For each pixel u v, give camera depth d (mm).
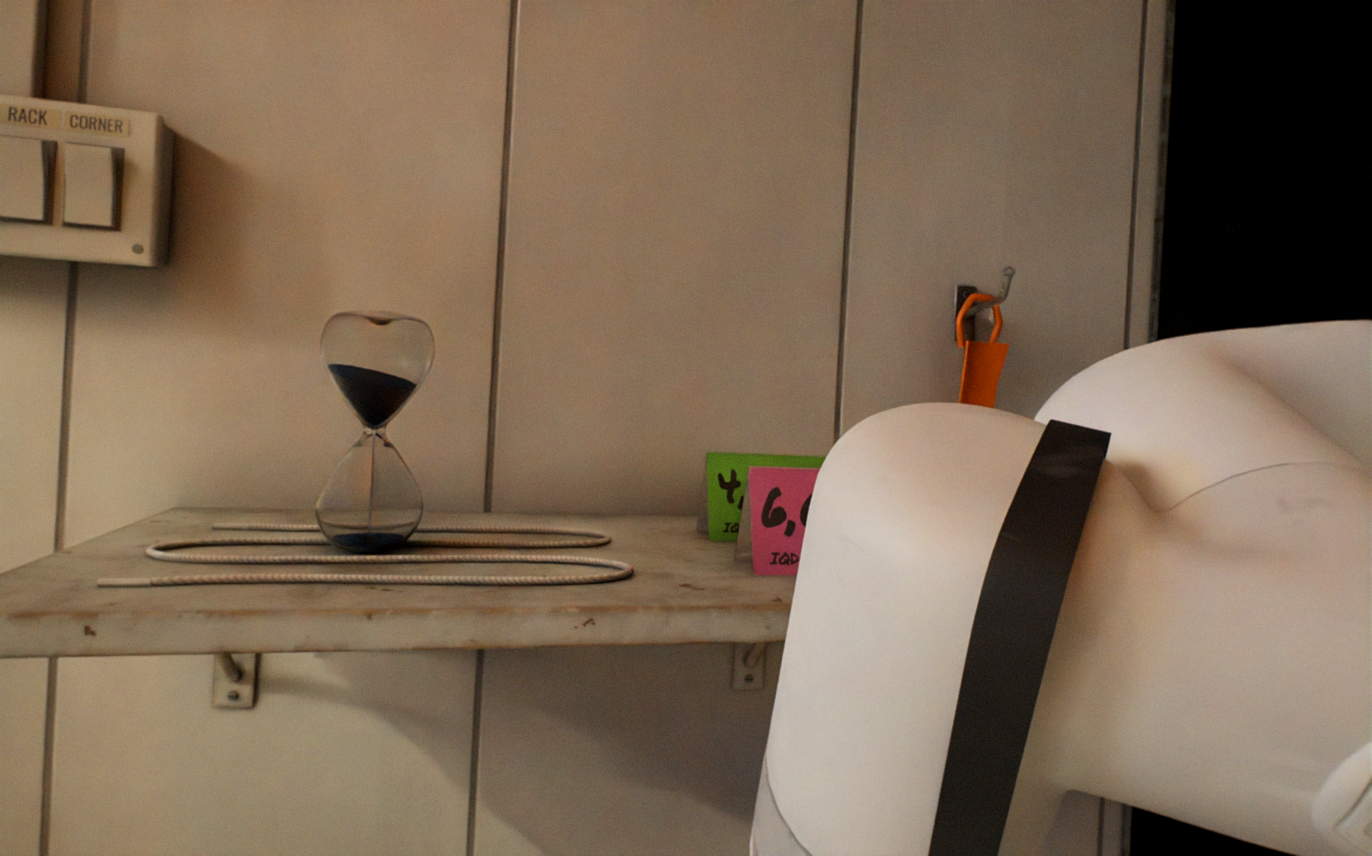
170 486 509
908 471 172
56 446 494
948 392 638
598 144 570
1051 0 654
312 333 527
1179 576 155
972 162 640
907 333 628
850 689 176
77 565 351
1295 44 2940
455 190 547
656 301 581
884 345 624
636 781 583
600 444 573
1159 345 240
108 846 503
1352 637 147
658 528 526
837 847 196
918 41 627
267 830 525
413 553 412
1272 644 150
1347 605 149
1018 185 650
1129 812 678
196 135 510
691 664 591
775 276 602
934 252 633
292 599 317
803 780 200
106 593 311
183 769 513
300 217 525
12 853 491
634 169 576
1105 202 669
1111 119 669
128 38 500
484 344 553
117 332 501
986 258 644
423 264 543
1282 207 3852
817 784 195
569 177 565
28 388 490
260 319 520
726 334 594
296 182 524
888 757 176
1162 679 153
